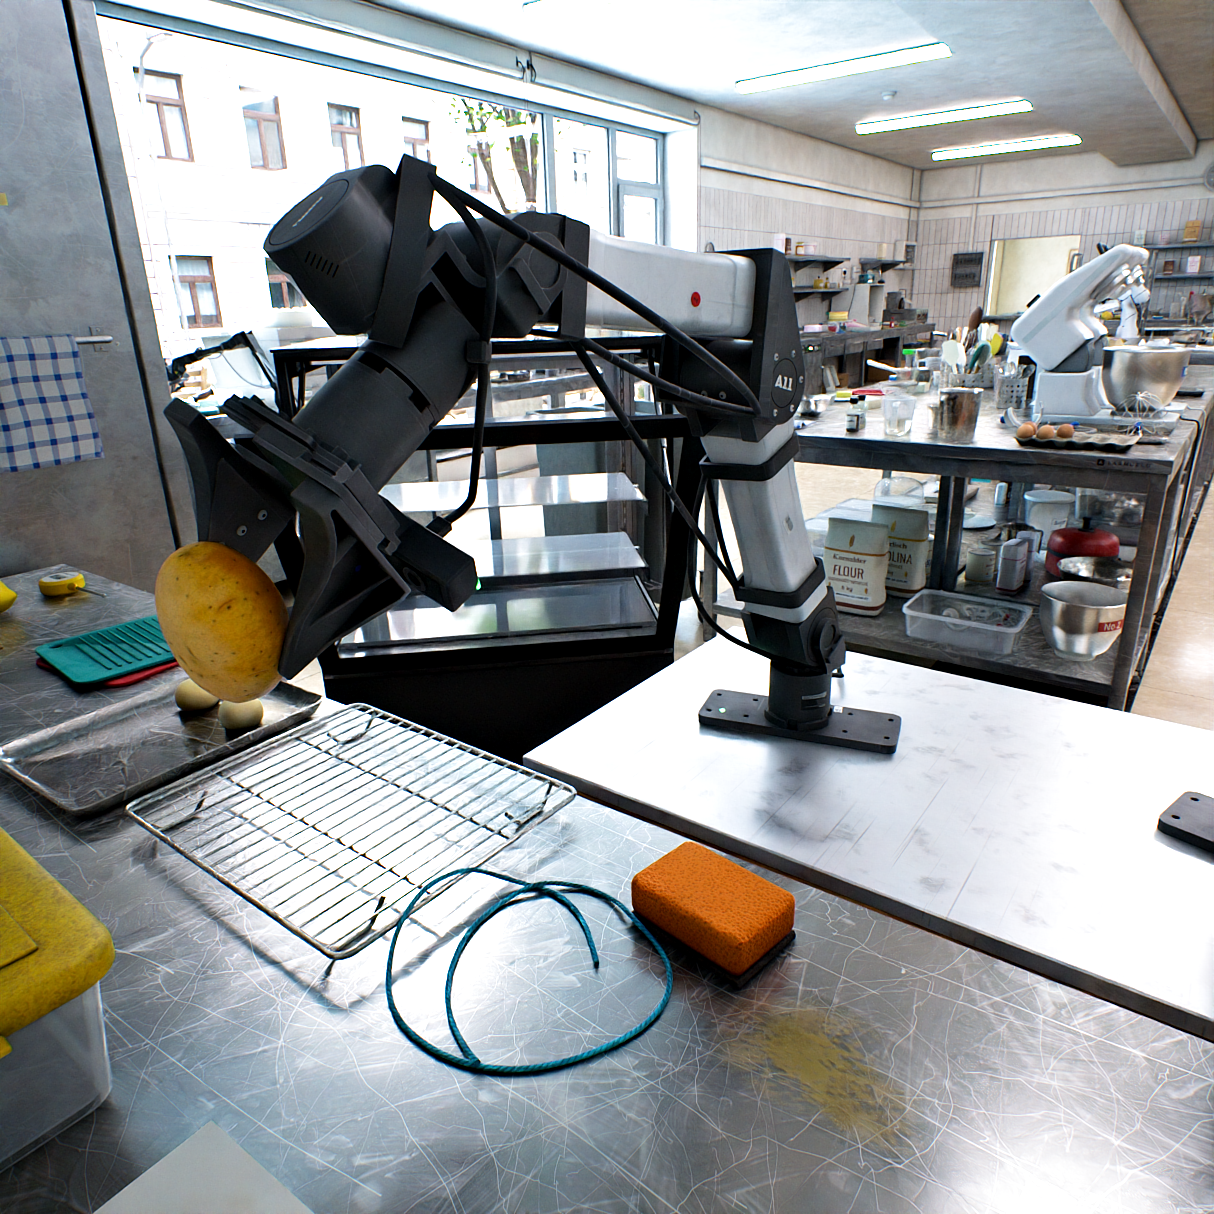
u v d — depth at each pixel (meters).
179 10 3.855
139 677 1.009
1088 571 3.178
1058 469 2.365
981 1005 0.516
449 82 5.238
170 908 0.622
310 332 3.951
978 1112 0.449
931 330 10.377
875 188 9.975
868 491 5.818
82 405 1.471
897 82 6.375
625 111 6.204
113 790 0.772
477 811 0.691
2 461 1.388
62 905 0.468
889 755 0.822
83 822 0.732
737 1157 0.430
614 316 0.538
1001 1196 0.407
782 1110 0.454
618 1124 0.449
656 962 0.558
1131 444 2.277
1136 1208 0.400
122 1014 0.529
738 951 0.524
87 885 0.650
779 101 6.879
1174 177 9.564
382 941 0.583
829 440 2.726
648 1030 0.506
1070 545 3.260
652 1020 0.510
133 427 1.607
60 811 0.749
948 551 3.209
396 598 0.469
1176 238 9.708
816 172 8.700
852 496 5.686
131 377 1.589
